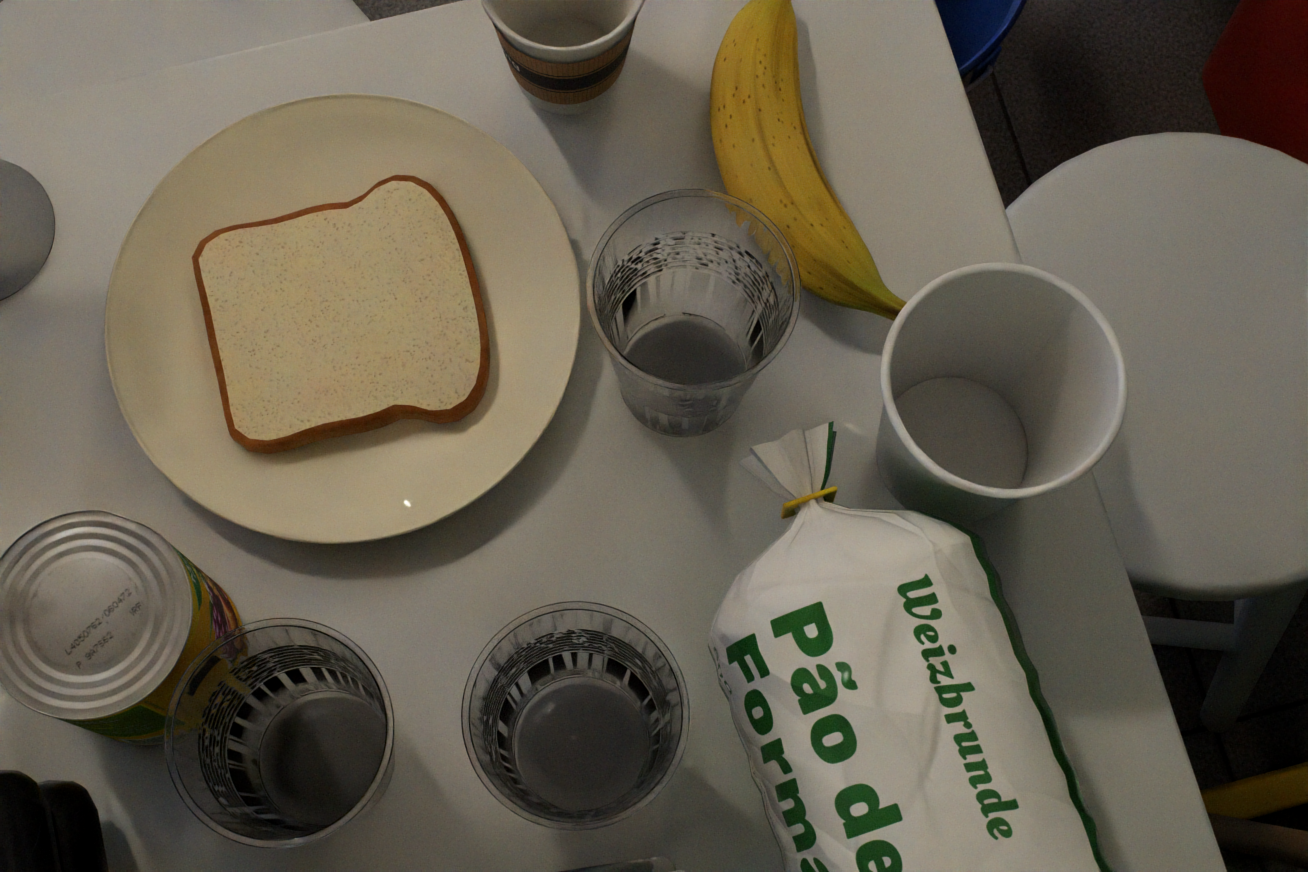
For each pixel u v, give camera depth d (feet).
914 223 2.628
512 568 2.495
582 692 2.449
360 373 2.498
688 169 2.647
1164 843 2.407
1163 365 3.586
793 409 2.556
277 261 2.539
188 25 3.753
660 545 2.504
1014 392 2.500
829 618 2.104
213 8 3.762
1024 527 2.515
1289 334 3.603
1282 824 4.799
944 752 2.061
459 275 2.536
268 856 2.394
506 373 2.533
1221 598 3.499
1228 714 4.697
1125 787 2.426
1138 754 2.437
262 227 2.552
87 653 2.128
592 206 2.631
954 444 2.516
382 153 2.612
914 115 2.672
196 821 2.405
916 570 2.120
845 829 2.070
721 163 2.563
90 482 2.521
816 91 2.680
